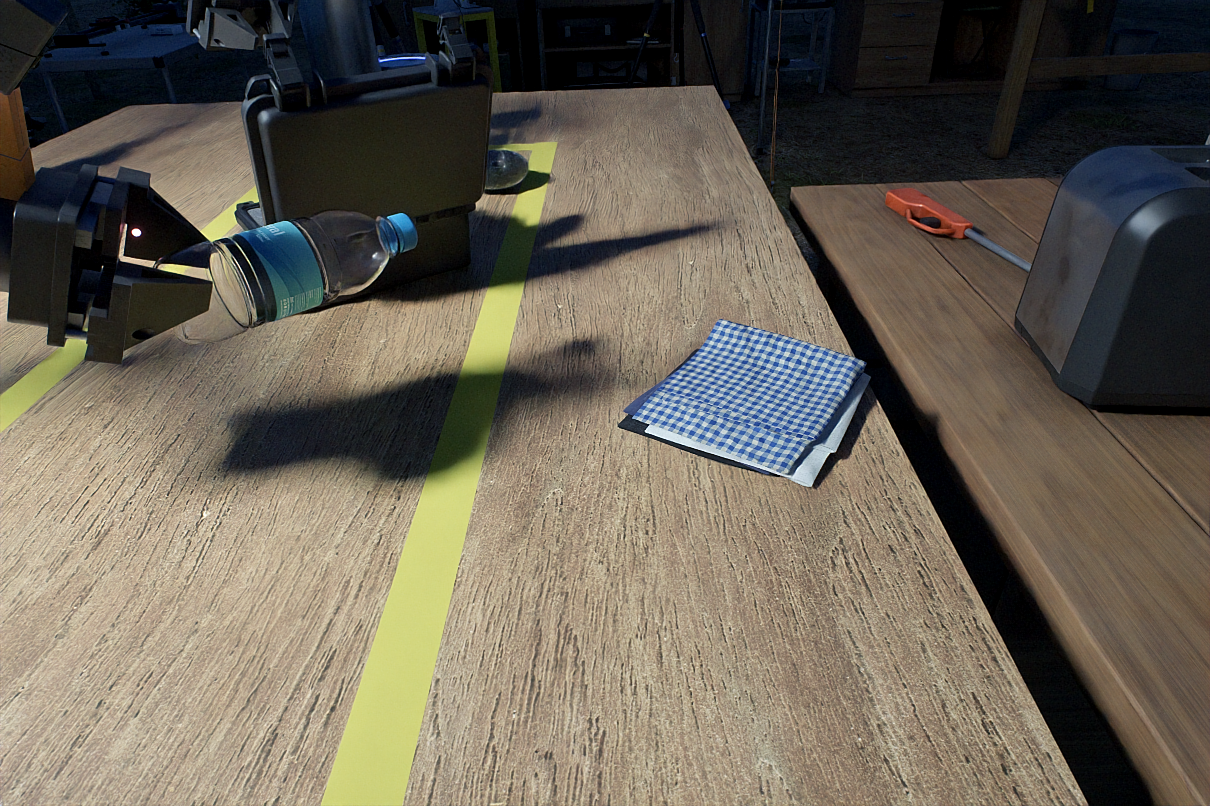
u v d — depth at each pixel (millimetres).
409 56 2624
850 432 539
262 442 554
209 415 586
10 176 378
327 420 575
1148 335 569
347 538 467
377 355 654
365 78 593
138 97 5949
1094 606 455
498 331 682
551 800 328
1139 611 451
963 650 384
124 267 396
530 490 499
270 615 419
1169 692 406
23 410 601
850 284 849
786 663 381
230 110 1463
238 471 526
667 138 1192
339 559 453
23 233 369
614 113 1338
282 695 376
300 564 450
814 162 3964
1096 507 526
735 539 455
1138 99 4817
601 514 477
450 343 667
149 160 1190
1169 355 576
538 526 470
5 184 379
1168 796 378
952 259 876
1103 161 605
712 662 383
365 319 711
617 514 477
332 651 397
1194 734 386
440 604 421
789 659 383
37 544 472
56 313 382
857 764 336
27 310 385
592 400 585
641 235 861
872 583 423
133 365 655
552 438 546
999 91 5015
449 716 363
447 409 581
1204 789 363
